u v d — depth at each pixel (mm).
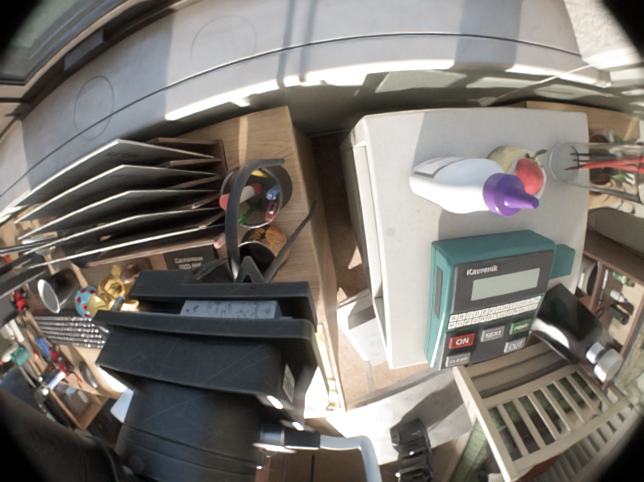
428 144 279
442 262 274
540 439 726
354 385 1511
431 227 309
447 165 213
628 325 750
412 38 191
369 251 514
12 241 483
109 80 205
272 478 2062
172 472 52
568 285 328
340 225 1199
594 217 1038
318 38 196
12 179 242
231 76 209
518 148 243
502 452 752
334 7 185
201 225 320
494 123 264
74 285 479
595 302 850
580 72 176
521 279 257
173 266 451
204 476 55
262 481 649
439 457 1625
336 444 88
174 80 209
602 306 857
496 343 299
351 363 1450
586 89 317
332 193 1156
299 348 84
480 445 1005
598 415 640
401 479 442
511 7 165
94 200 300
